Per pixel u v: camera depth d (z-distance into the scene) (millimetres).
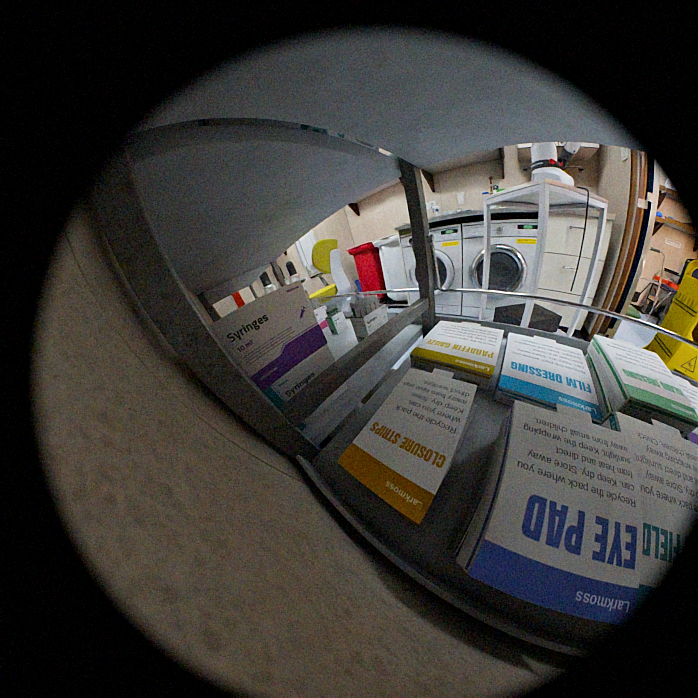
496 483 83
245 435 122
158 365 56
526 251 797
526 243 763
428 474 113
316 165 132
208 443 64
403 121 77
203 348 88
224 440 82
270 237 349
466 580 78
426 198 1274
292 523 71
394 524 129
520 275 903
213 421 85
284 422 159
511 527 57
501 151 530
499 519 62
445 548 103
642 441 51
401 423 155
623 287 405
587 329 780
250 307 146
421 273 323
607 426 88
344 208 1853
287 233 380
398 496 106
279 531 56
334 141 105
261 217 218
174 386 63
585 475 56
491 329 286
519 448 86
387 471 122
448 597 60
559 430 83
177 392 63
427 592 79
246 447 105
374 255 1828
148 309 52
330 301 1254
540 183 236
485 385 217
